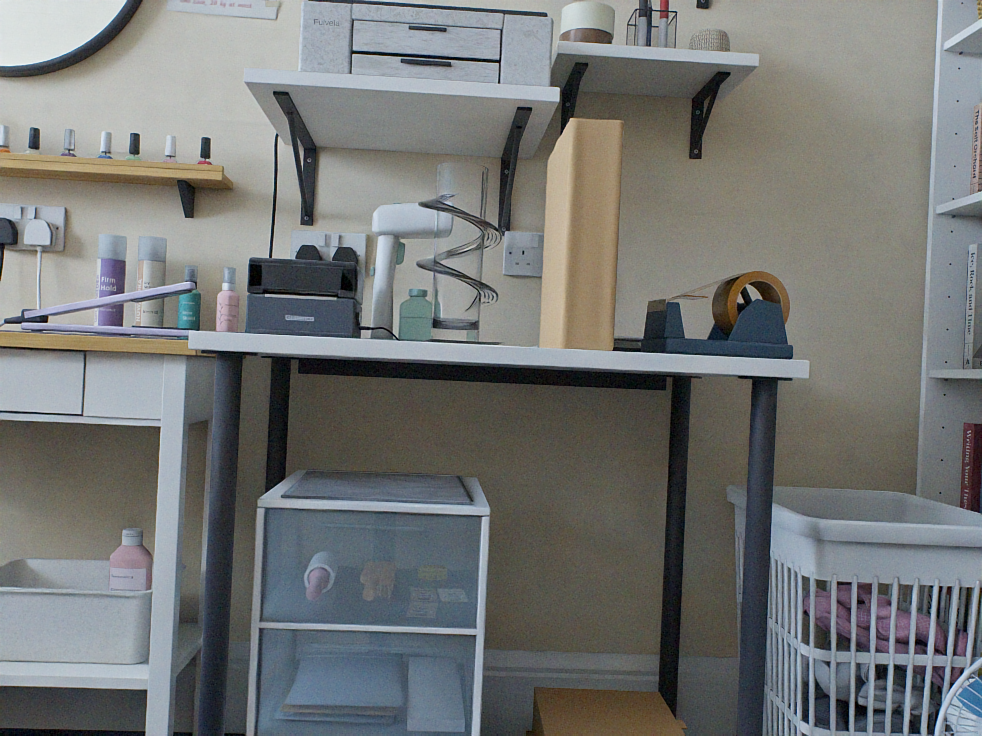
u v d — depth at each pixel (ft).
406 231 5.518
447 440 6.056
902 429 6.216
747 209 6.166
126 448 5.947
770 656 5.180
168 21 5.971
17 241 5.877
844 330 6.198
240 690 5.921
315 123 5.443
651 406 6.127
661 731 4.907
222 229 5.984
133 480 5.949
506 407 6.077
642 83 5.884
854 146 6.206
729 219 6.160
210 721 4.232
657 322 4.555
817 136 6.193
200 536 5.970
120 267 5.705
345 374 5.713
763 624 4.373
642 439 6.123
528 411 6.084
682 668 6.086
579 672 6.048
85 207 5.939
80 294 5.935
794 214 6.183
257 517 4.336
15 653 4.905
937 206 6.027
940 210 5.988
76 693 5.867
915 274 6.225
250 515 5.987
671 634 5.839
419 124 5.356
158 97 5.966
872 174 6.212
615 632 6.109
